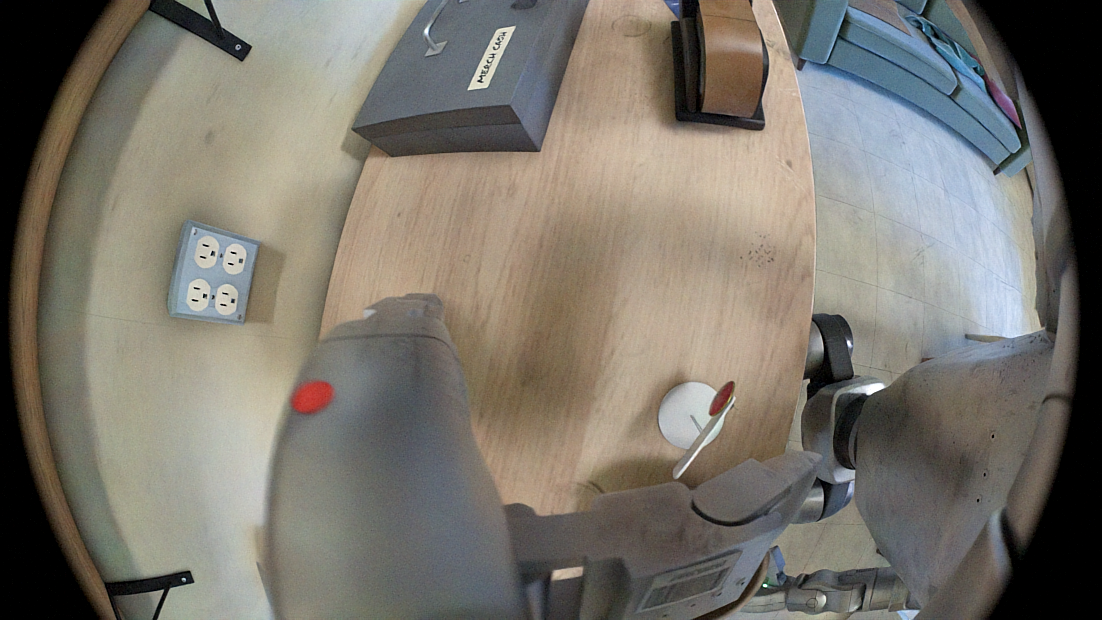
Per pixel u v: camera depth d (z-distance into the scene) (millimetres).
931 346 691
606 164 314
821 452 298
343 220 451
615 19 331
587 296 306
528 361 317
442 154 385
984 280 536
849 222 879
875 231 833
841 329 342
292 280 386
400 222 393
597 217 311
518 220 337
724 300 266
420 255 375
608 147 315
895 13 371
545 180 333
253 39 201
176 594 127
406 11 404
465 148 362
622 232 302
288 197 349
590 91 329
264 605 288
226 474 286
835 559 727
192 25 105
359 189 433
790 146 252
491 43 280
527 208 336
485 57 279
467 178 366
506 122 290
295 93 300
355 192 436
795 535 822
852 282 865
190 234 199
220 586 218
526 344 320
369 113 329
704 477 253
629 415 282
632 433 279
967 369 83
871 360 810
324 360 52
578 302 308
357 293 405
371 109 329
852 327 853
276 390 378
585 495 285
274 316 365
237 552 273
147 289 178
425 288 366
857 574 186
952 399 91
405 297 134
